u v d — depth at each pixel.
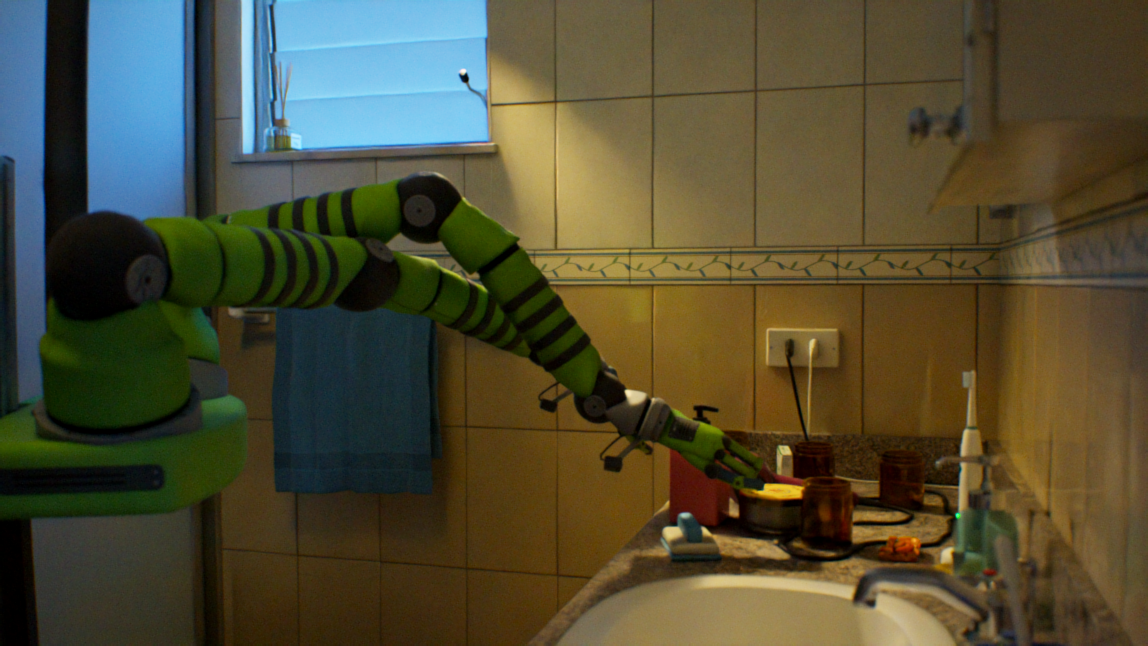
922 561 1.390
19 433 1.102
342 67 2.339
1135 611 0.810
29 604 1.348
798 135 1.988
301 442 2.204
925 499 1.786
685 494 1.607
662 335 2.075
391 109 2.308
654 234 2.072
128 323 1.044
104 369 1.037
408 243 2.222
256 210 1.492
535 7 2.125
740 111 2.017
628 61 2.075
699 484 1.597
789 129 1.993
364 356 2.163
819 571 1.346
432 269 1.494
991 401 1.908
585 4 2.096
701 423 1.494
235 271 1.177
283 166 2.299
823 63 1.971
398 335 2.142
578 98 2.107
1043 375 1.355
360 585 2.282
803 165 1.988
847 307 1.974
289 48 2.383
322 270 1.296
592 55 2.095
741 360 2.033
